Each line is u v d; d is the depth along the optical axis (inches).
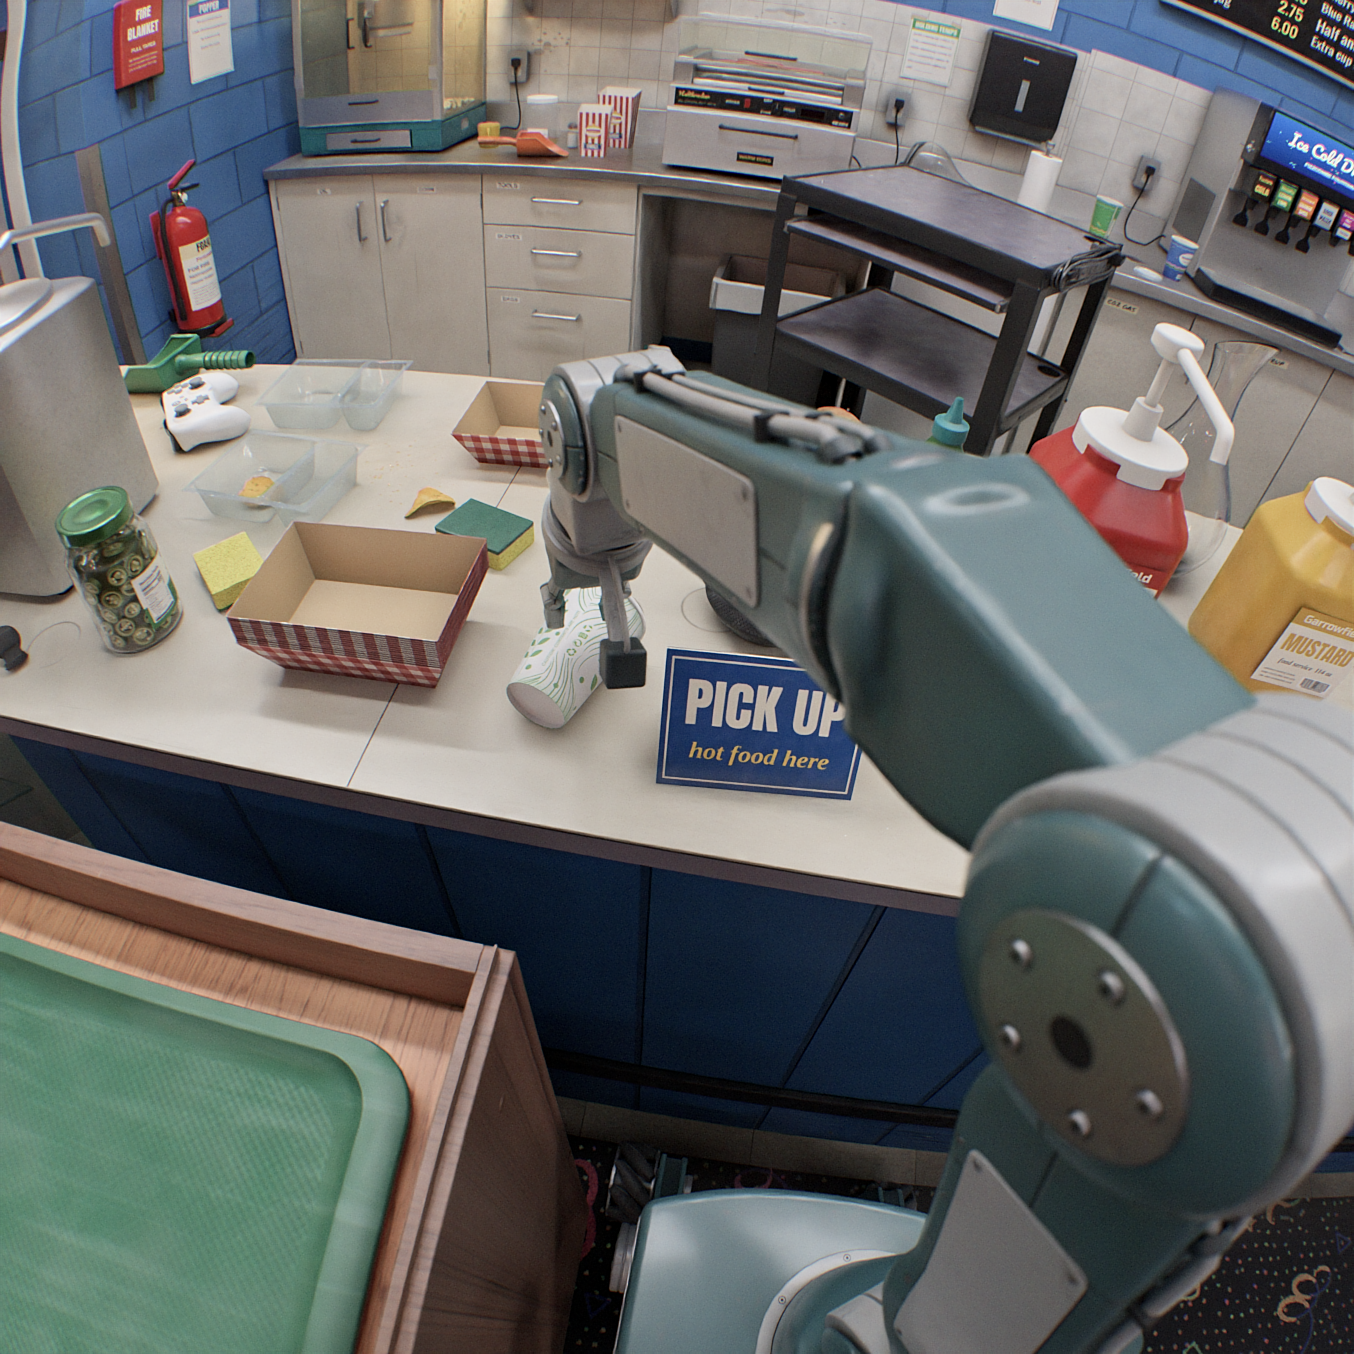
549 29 84.26
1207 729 6.29
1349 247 75.65
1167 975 5.00
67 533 20.97
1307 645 26.99
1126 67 79.07
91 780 28.49
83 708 23.47
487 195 84.81
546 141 84.88
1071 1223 7.72
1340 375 85.78
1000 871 6.45
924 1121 45.17
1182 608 33.88
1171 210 93.40
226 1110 16.43
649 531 13.36
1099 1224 7.25
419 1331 13.00
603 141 83.75
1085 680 6.47
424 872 29.87
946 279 60.88
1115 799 5.54
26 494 22.59
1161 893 5.03
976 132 90.67
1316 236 75.79
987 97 83.03
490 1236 18.86
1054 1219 8.00
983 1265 9.76
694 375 13.47
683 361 124.33
